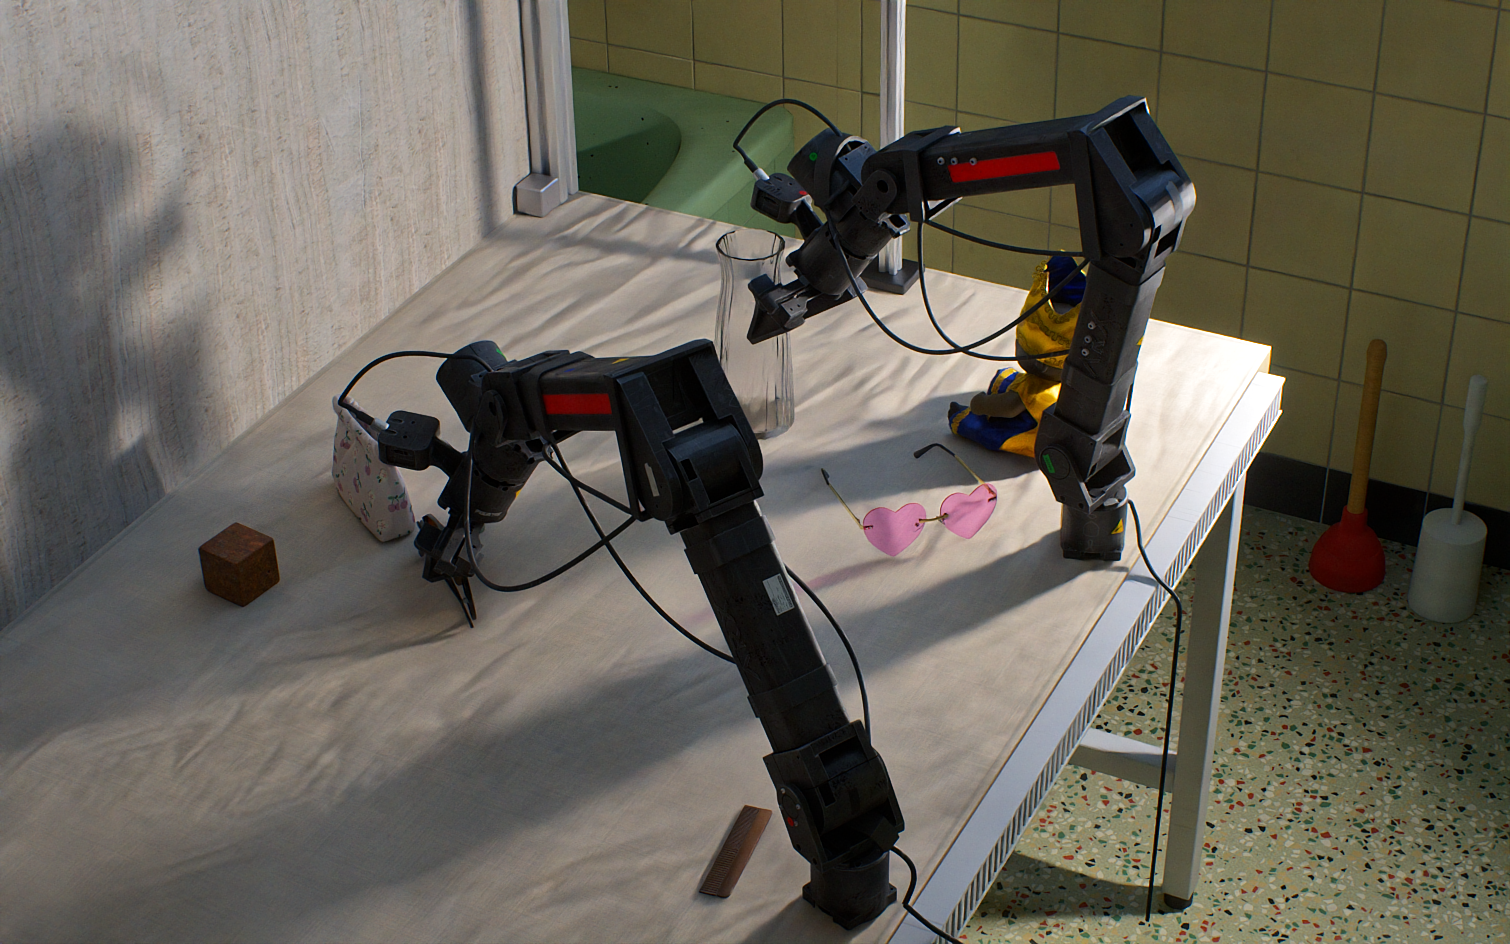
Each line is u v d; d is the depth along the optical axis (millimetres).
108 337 2262
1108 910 3018
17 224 2108
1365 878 3052
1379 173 3364
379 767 2053
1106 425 2215
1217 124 3442
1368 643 3456
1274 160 3429
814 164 2278
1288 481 3693
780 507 2365
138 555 2316
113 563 2306
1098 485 2278
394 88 2592
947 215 3730
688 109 3753
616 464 2433
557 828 1986
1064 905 3028
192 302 2366
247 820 1998
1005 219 3686
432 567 2212
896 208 2232
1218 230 3528
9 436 2167
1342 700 3351
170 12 2225
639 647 2185
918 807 2000
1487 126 3254
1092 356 2165
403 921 1897
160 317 2326
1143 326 2163
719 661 2167
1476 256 3359
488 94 2767
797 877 1933
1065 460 2222
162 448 2379
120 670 2168
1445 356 3461
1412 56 3253
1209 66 3401
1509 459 3498
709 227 2847
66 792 2029
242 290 2436
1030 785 2024
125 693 2140
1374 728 3299
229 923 1897
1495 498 3541
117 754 2070
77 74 2131
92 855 1964
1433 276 3406
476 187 2794
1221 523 2691
